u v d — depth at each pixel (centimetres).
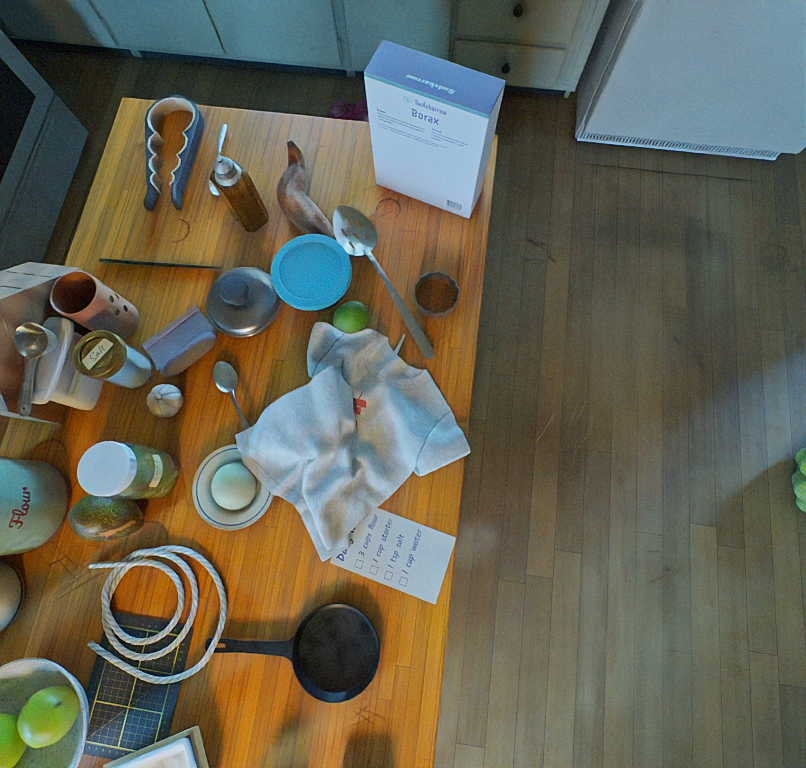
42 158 158.8
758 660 134.2
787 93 141.5
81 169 180.4
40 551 70.9
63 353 67.7
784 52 130.2
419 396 75.5
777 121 151.0
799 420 151.1
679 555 141.6
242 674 66.2
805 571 139.8
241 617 68.1
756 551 141.5
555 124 181.5
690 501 145.5
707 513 144.5
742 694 132.1
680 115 153.8
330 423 69.5
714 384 154.6
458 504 71.5
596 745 129.7
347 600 68.4
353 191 85.7
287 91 187.9
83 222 85.1
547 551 142.6
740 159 176.0
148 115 87.5
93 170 180.2
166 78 190.7
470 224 83.5
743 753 128.6
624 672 134.0
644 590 139.3
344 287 73.7
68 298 72.7
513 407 153.9
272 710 65.0
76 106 188.0
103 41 181.0
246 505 71.5
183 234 84.1
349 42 167.4
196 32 171.9
